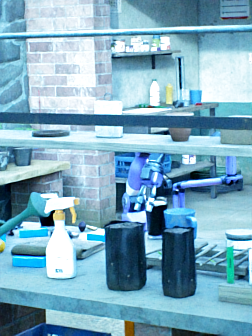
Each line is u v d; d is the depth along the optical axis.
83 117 2.368
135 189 3.371
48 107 7.170
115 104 2.414
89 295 2.428
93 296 2.418
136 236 2.440
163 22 8.526
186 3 8.894
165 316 2.280
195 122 2.207
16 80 7.114
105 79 7.038
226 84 9.047
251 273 2.310
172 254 2.359
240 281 2.518
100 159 7.024
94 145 2.364
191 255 2.374
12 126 7.083
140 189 3.055
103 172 7.067
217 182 3.197
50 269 2.599
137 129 7.383
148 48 8.015
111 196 7.179
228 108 9.068
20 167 6.719
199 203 8.156
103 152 7.056
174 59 8.735
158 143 2.281
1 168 6.544
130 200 3.388
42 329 3.220
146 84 8.308
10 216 7.113
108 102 2.425
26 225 3.360
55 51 7.072
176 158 8.850
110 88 7.103
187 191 8.795
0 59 6.931
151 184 3.036
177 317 2.263
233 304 2.307
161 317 2.286
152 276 2.597
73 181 7.137
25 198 6.900
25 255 2.895
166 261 2.374
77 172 7.107
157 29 2.328
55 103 7.132
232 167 3.174
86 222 7.123
